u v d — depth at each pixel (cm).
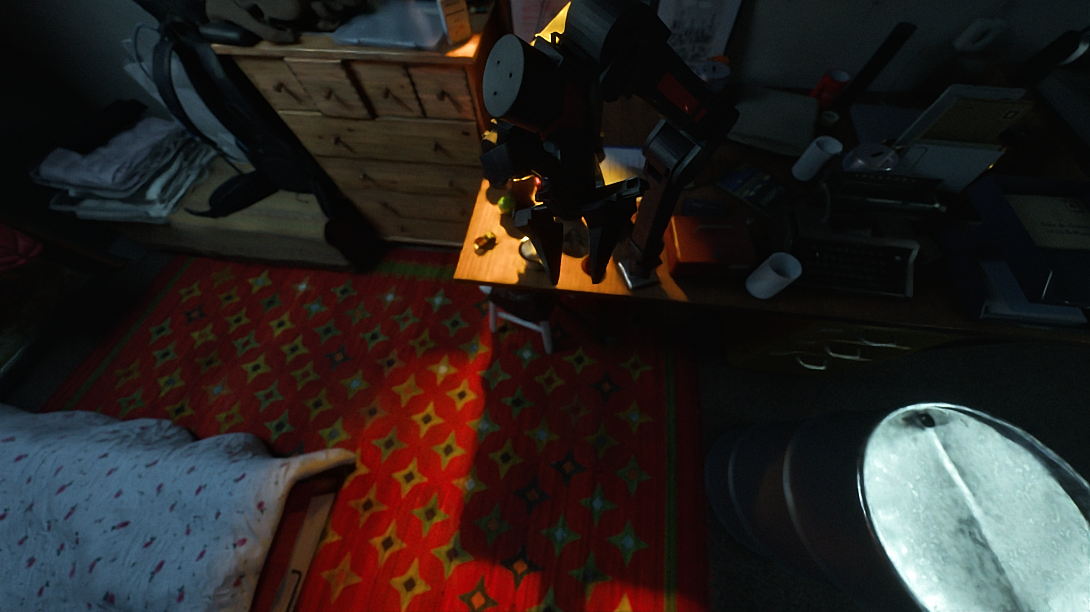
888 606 63.5
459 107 102.1
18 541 91.8
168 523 92.1
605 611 110.9
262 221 143.7
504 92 26.9
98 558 84.0
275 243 153.8
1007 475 64.5
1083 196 77.8
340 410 143.4
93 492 94.0
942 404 69.0
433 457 133.9
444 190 136.4
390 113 106.8
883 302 79.4
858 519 62.9
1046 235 73.0
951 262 82.0
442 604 112.9
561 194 33.5
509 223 93.9
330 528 123.9
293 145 132.5
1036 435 131.4
